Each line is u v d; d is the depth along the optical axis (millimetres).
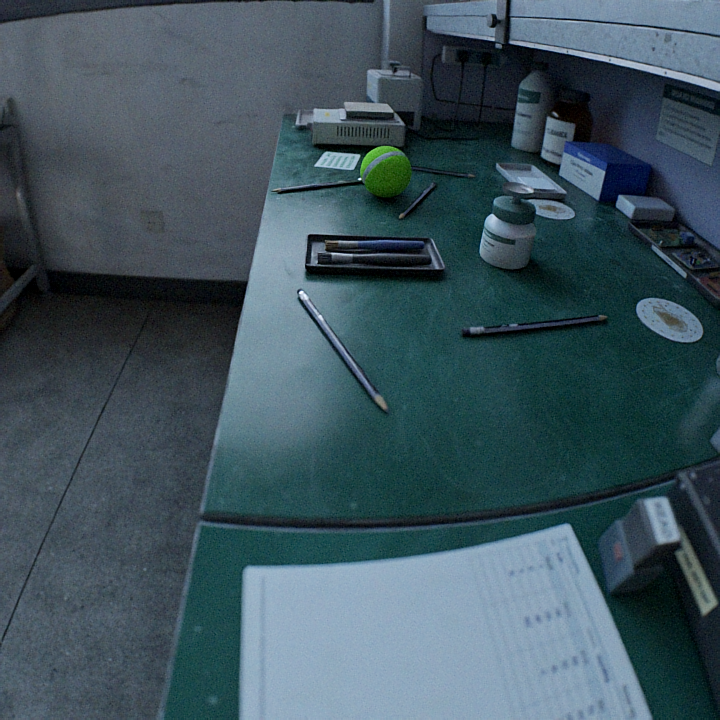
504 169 891
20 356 1486
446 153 1003
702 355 342
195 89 1519
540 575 193
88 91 1541
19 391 1326
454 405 337
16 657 570
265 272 539
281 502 264
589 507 230
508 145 1083
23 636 621
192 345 1598
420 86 1123
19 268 1848
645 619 143
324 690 149
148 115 1563
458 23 954
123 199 1694
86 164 1649
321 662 164
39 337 1595
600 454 268
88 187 1685
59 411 1266
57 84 1536
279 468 290
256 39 1443
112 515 954
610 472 251
